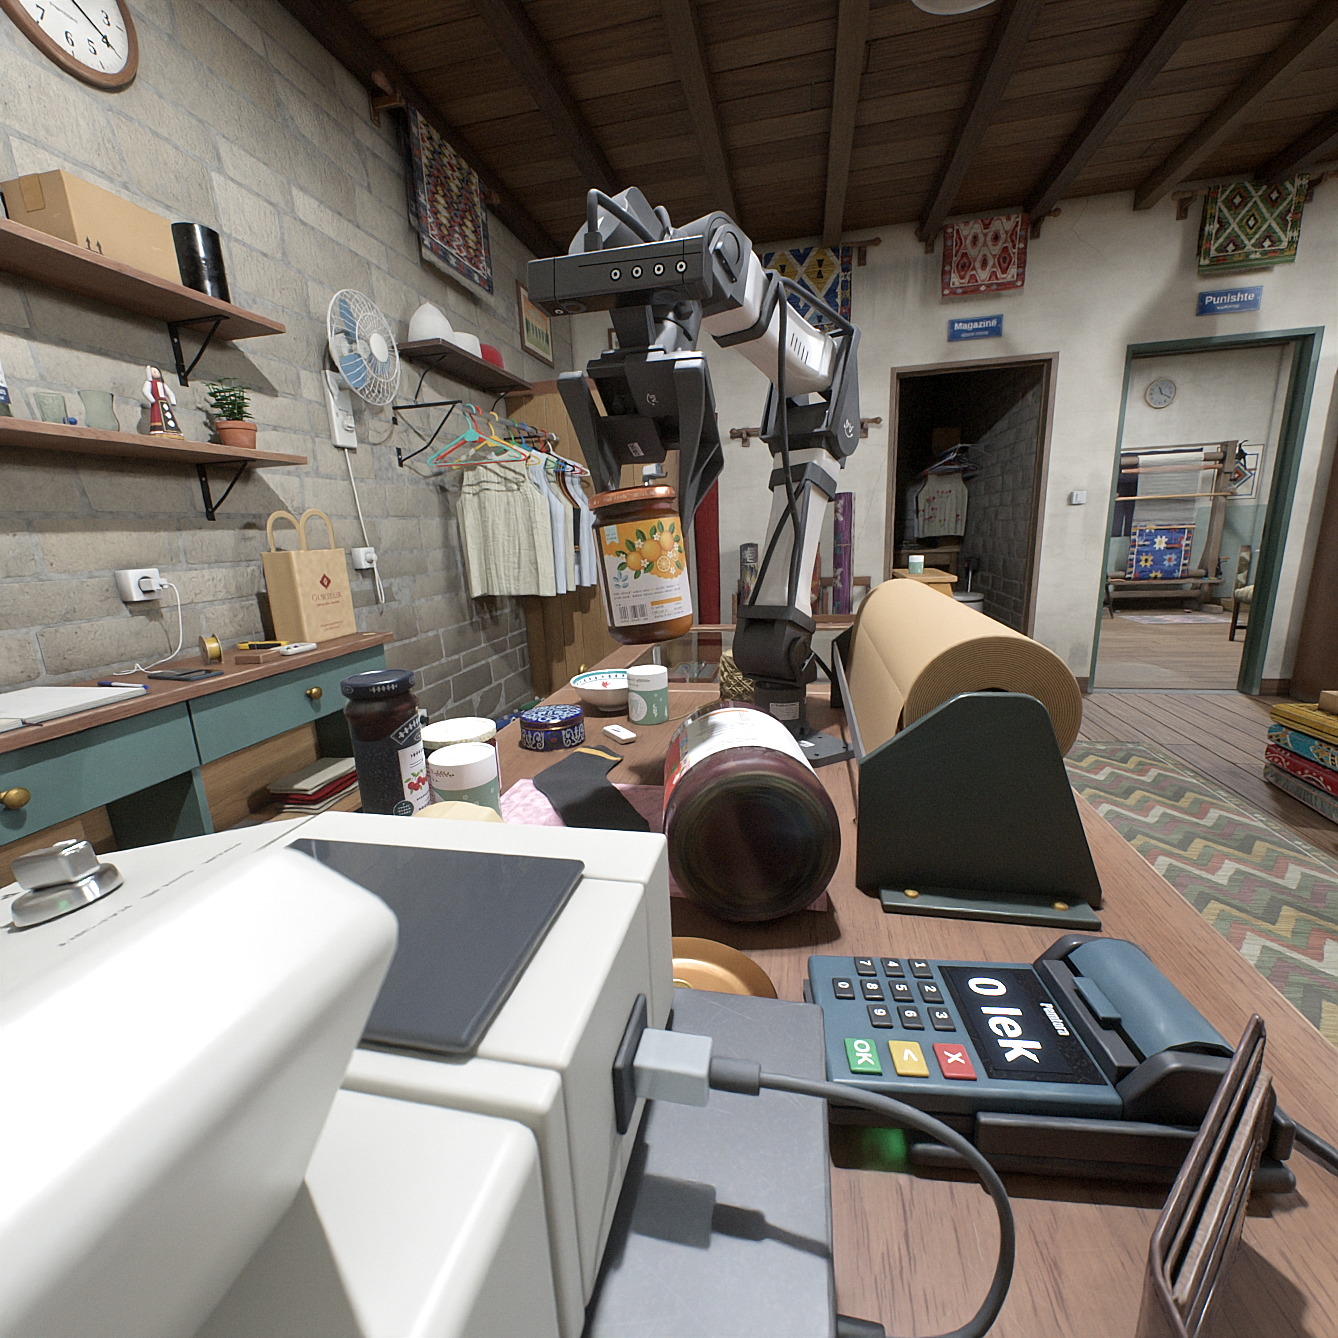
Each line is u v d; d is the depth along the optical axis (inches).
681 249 15.45
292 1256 3.36
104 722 44.58
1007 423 186.97
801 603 27.52
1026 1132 9.35
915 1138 9.84
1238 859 82.09
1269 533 146.55
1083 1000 10.92
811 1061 7.48
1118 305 140.20
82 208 48.13
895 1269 8.53
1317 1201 9.13
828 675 31.07
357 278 87.50
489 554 105.88
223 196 67.26
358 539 87.98
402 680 18.77
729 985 13.56
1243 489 273.52
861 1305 8.16
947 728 15.83
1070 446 148.44
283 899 2.84
